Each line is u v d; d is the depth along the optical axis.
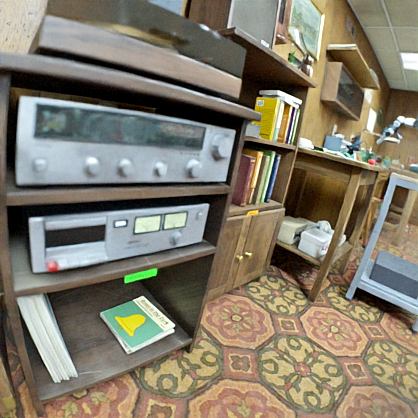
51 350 0.480
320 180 1.768
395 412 0.530
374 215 2.436
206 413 0.569
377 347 0.841
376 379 0.677
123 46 0.363
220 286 1.022
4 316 0.740
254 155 1.030
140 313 0.811
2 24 0.539
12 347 0.634
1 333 0.483
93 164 0.384
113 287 0.952
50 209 0.436
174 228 0.583
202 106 0.469
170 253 0.601
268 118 1.003
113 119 0.398
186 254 0.610
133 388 0.616
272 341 0.880
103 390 0.588
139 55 0.385
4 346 0.481
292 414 0.571
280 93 0.969
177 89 0.414
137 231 0.523
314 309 1.102
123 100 0.668
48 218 0.396
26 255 0.465
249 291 1.204
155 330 0.747
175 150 0.497
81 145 0.378
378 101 3.077
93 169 0.387
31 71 0.272
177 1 0.453
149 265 0.540
